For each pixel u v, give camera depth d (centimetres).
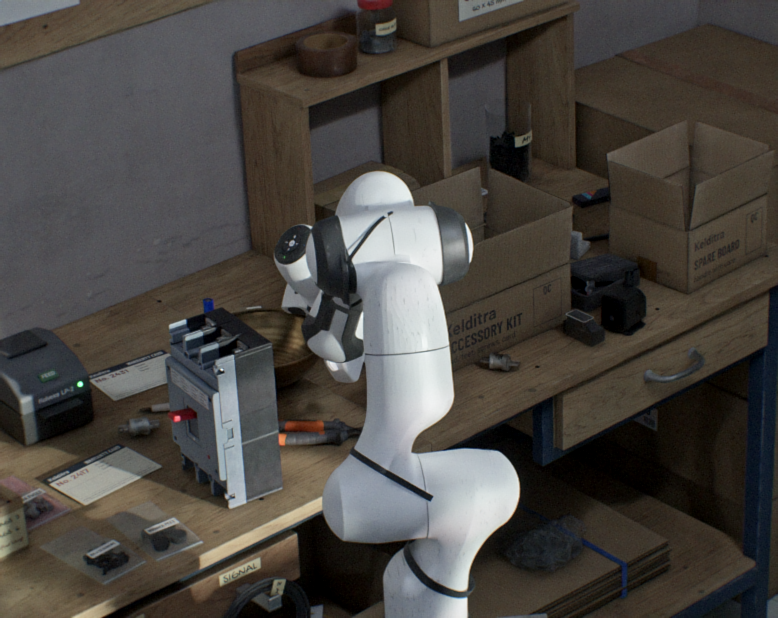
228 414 346.9
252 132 423.5
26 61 389.9
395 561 306.9
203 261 431.2
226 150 426.3
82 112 401.3
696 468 469.9
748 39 491.2
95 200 409.4
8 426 374.6
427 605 303.3
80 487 360.7
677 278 412.3
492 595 432.5
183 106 416.1
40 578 338.4
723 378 454.9
